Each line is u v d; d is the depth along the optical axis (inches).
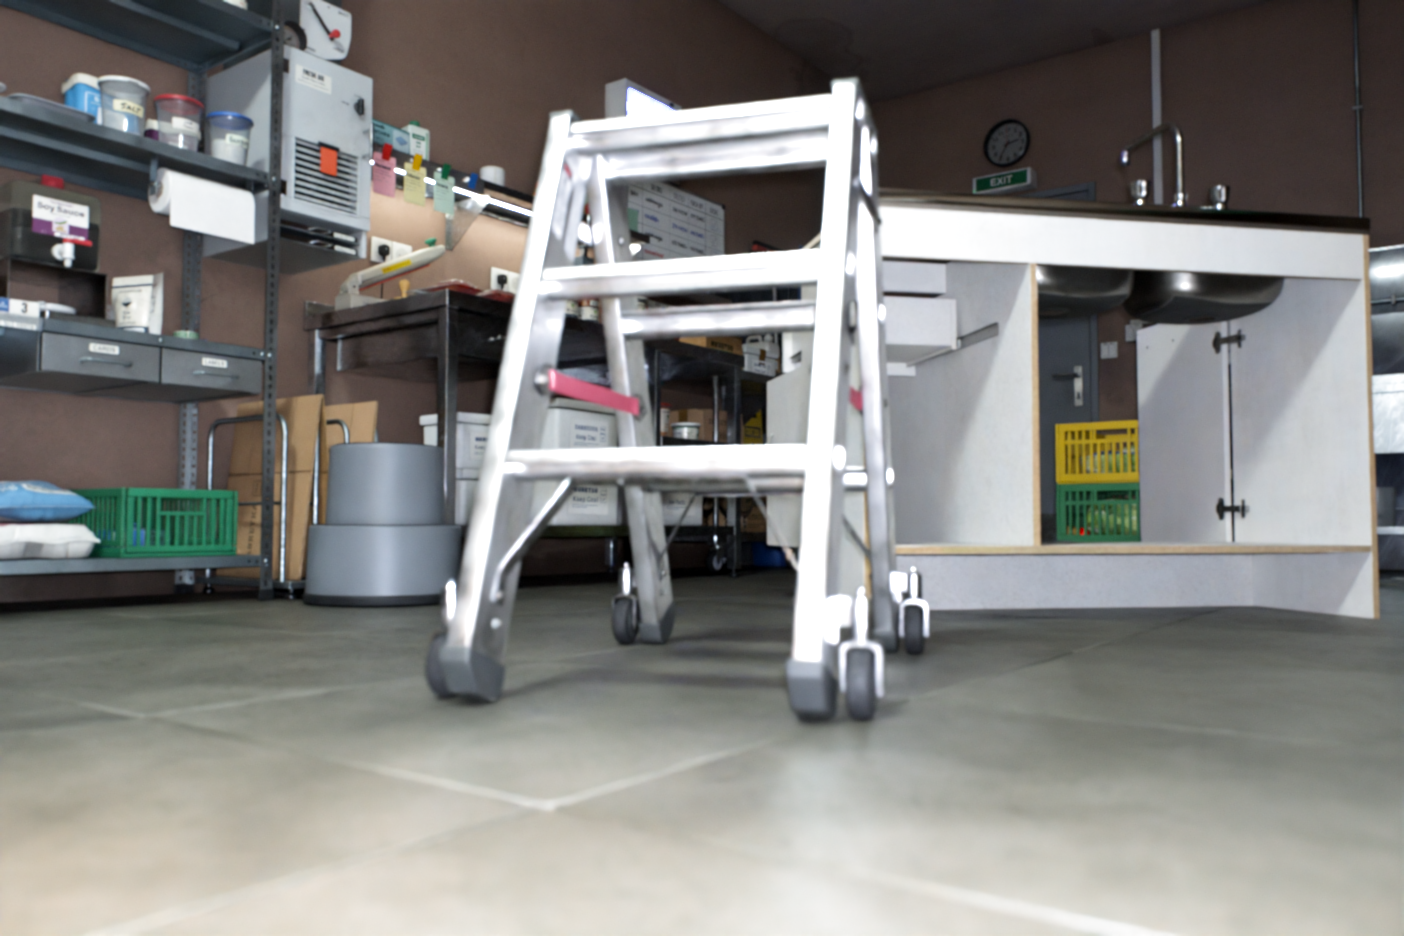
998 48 235.06
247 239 112.99
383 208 148.03
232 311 129.91
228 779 33.82
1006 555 103.77
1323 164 207.07
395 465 106.90
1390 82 201.05
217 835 27.73
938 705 47.92
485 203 152.64
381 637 76.32
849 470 64.48
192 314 125.02
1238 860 25.81
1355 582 95.51
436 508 110.09
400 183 150.38
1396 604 110.51
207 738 40.27
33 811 30.01
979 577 103.16
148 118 122.41
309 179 121.01
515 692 51.40
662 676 56.94
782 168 61.47
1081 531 154.52
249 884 23.96
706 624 86.77
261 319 132.94
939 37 229.82
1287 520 103.83
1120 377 228.04
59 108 99.36
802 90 239.41
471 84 161.47
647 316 65.09
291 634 78.23
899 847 26.80
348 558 104.19
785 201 232.35
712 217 209.27
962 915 22.15
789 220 233.46
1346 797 31.83
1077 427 154.10
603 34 185.94
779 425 113.13
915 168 258.45
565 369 162.23
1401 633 80.58
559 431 139.87
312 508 118.06
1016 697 50.25
